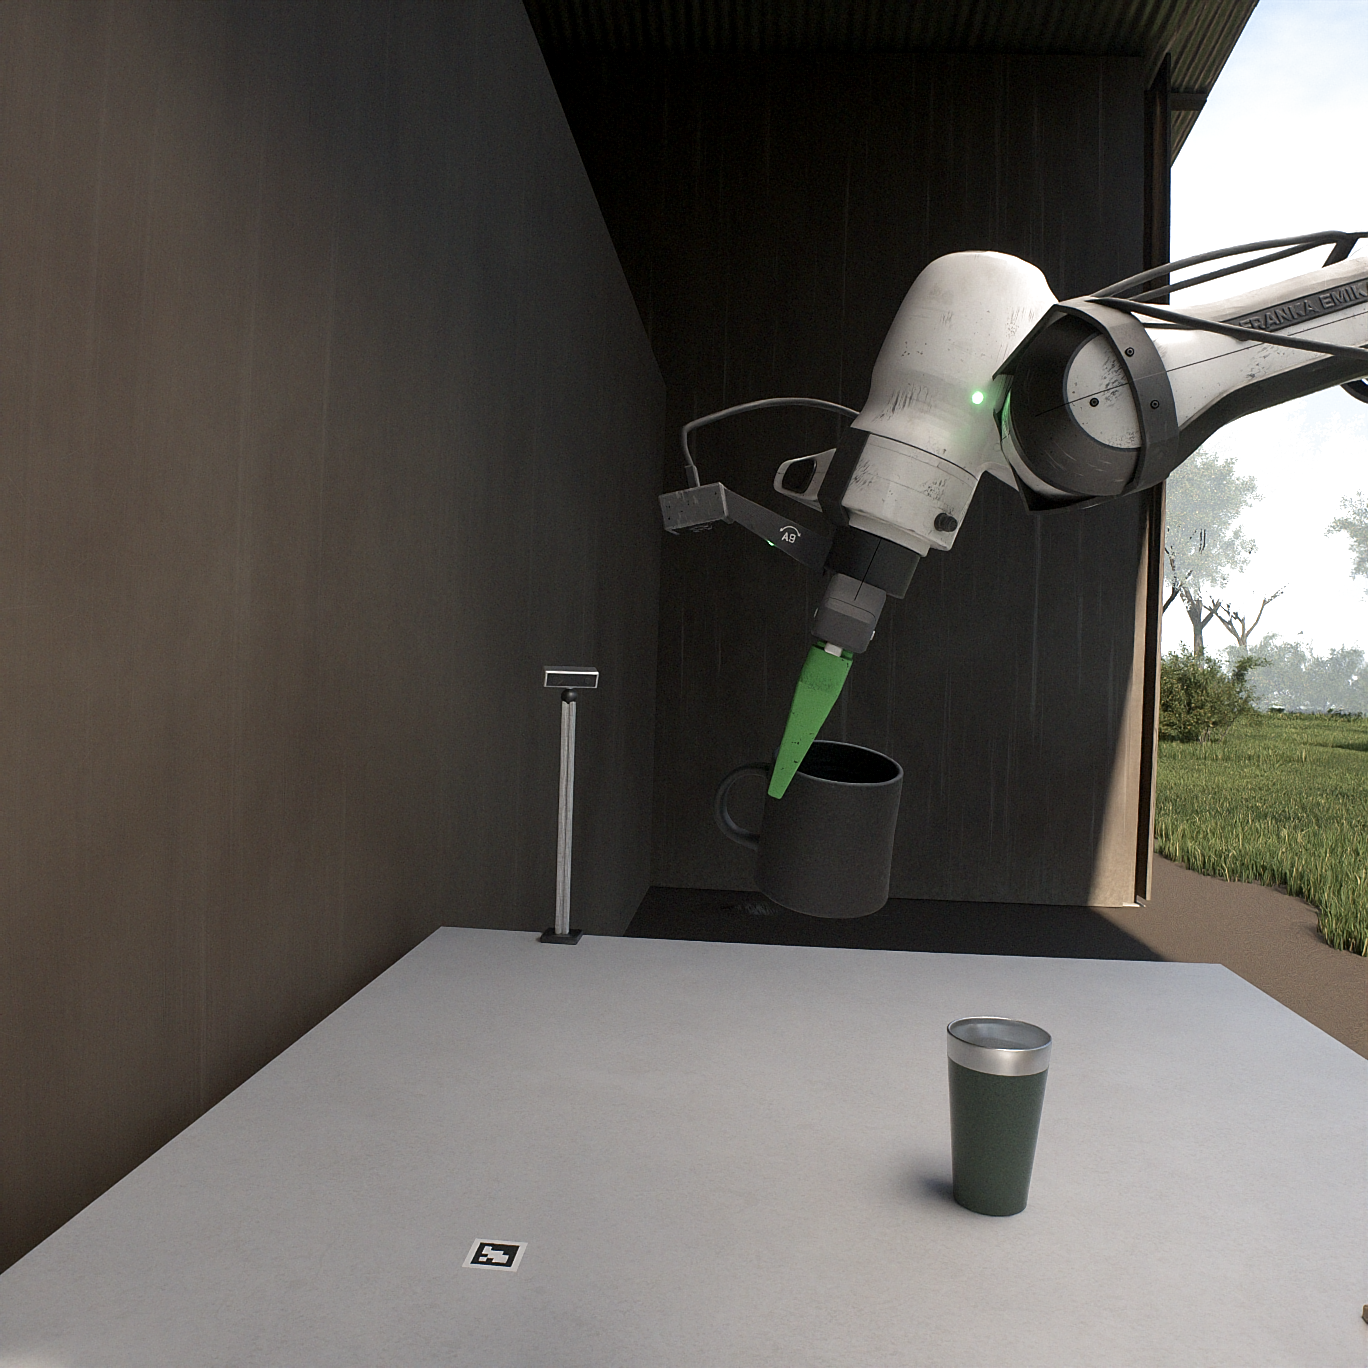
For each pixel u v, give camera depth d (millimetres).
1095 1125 1086
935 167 5552
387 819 1692
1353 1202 918
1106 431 542
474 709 2179
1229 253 590
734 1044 1305
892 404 650
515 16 2266
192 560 1087
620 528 4165
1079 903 5525
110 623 951
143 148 961
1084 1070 1243
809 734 645
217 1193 884
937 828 5582
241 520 1187
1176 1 5126
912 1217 892
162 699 1041
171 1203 862
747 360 5642
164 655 1042
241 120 1137
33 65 804
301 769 1368
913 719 5587
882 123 5572
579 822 3469
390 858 1711
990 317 630
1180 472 41706
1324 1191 940
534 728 2750
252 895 1242
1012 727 5546
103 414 927
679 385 5672
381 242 1567
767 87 5620
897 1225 878
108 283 923
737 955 1715
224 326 1129
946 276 639
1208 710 18097
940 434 639
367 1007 1390
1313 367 542
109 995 963
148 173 972
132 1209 848
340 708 1489
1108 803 5509
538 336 2628
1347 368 545
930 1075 1219
